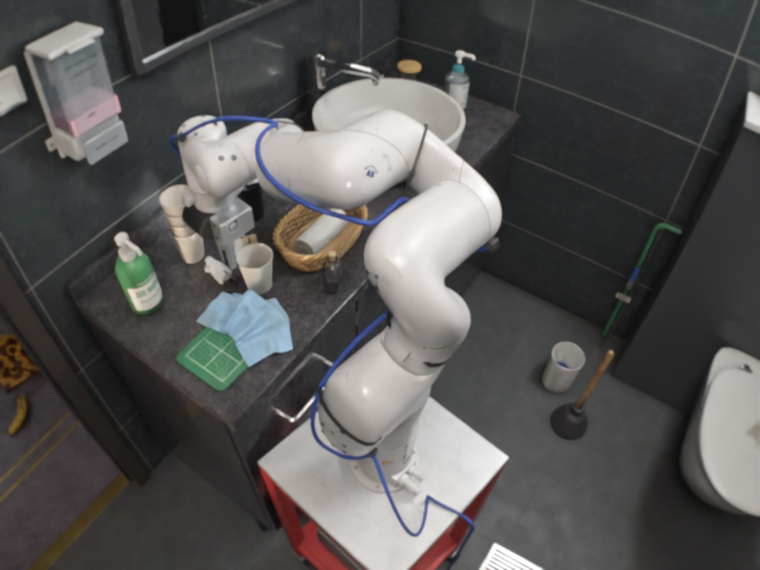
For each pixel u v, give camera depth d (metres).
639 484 1.676
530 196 1.943
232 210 0.878
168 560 1.493
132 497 1.621
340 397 0.642
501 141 1.611
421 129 0.593
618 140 1.602
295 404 1.180
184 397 1.043
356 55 1.667
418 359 0.623
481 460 1.001
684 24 1.258
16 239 0.945
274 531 1.578
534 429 1.827
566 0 1.415
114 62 0.966
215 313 1.105
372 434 0.652
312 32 1.436
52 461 1.680
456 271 1.842
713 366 1.508
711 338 1.594
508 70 1.675
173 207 1.078
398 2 1.720
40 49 0.759
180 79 1.133
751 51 1.187
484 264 2.169
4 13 0.726
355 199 0.569
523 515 1.620
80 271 1.125
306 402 1.228
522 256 2.145
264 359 1.048
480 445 1.023
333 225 1.229
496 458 1.004
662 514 1.599
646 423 1.833
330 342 1.196
